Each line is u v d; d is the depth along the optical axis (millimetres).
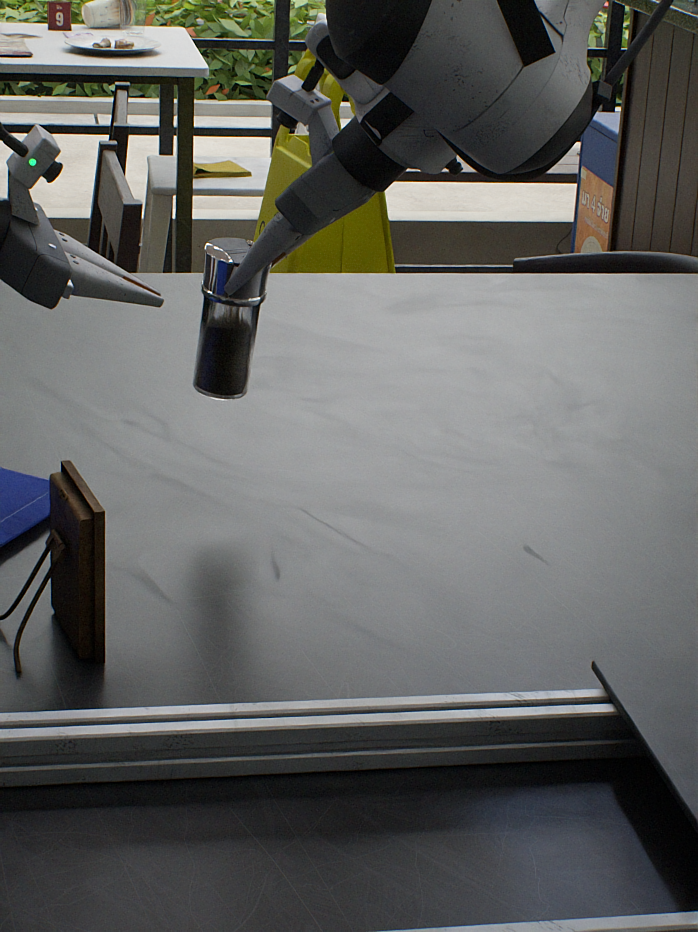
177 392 1601
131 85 8006
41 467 1414
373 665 1123
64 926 855
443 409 1590
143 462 1434
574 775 1008
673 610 1219
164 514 1336
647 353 1779
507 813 968
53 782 971
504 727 1006
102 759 977
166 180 4470
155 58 4264
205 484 1396
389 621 1183
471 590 1234
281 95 1271
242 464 1440
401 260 5203
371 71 1113
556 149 1143
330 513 1352
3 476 1369
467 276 2027
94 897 878
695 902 898
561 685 1109
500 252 5244
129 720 986
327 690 1089
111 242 2384
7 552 1258
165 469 1422
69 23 4637
